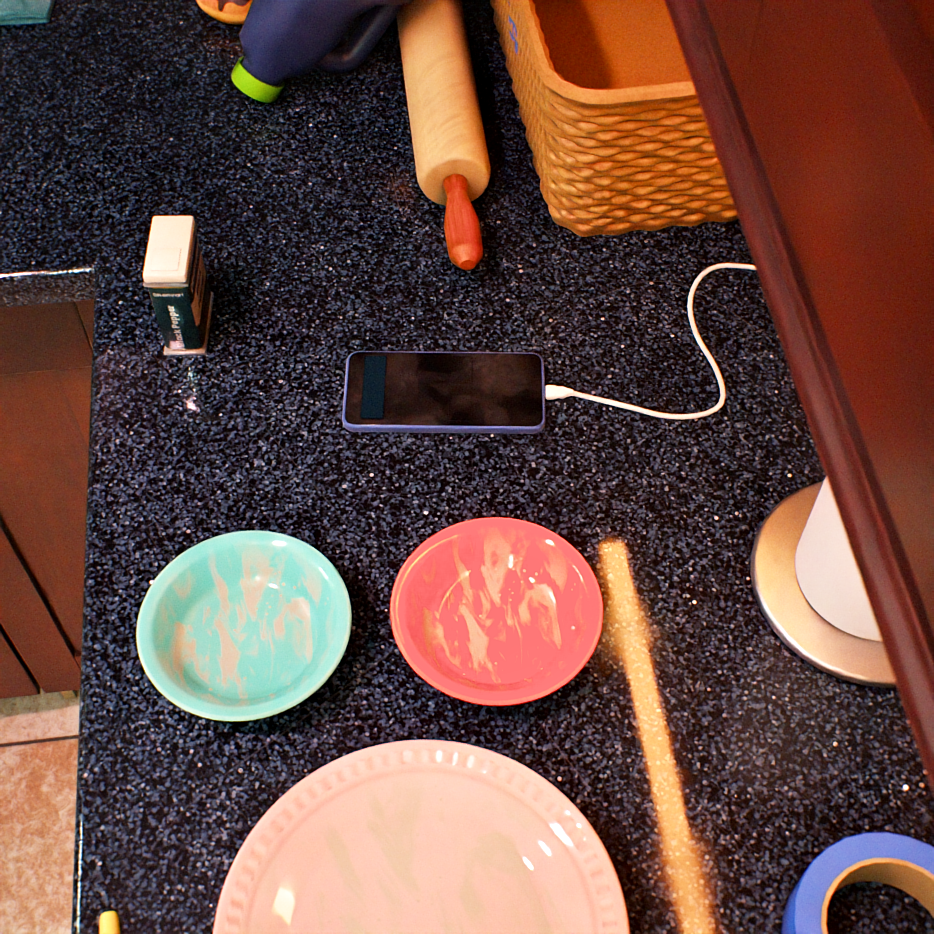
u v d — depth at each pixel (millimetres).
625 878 783
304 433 965
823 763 823
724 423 970
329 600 855
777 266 423
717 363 1001
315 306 1034
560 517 925
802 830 800
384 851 766
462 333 1018
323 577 861
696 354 1006
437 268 1056
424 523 922
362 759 786
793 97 389
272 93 1145
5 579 1480
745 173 446
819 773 820
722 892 779
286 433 965
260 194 1102
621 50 1197
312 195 1102
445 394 975
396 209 1093
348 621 839
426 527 920
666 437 963
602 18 1223
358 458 953
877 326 345
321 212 1091
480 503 931
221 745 830
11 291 1065
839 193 361
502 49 1203
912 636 343
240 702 822
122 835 798
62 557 1473
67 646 1628
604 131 971
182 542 913
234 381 992
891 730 836
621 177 1017
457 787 781
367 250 1067
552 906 747
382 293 1041
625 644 869
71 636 1625
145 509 929
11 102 1167
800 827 801
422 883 756
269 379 993
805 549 859
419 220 1085
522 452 956
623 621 879
